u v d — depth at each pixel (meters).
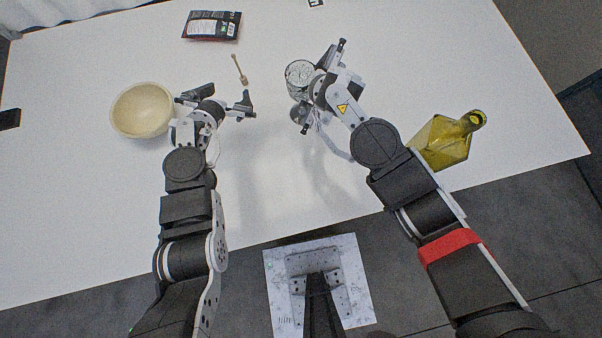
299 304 0.788
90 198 0.567
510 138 0.591
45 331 1.200
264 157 0.589
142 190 0.571
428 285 1.231
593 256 1.252
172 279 0.297
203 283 0.286
